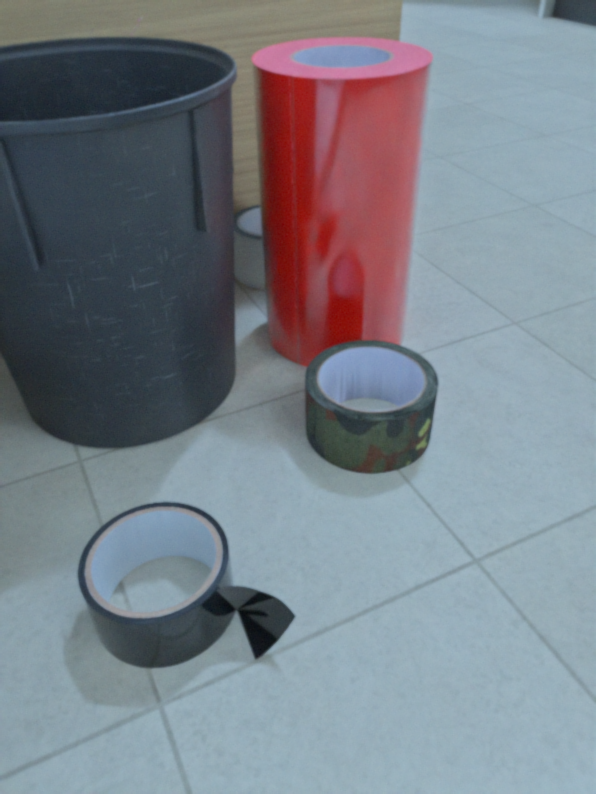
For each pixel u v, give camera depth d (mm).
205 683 393
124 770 356
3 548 475
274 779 351
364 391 595
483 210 917
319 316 597
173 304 483
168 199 432
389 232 556
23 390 544
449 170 1039
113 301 457
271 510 498
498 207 924
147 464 539
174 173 425
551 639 411
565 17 1986
